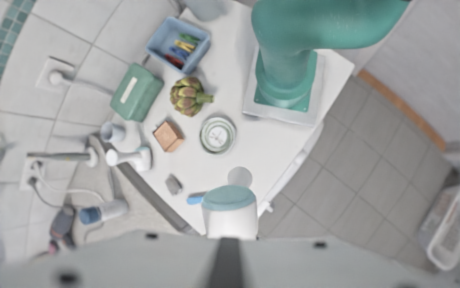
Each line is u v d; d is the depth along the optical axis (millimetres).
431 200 934
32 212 542
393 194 1038
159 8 552
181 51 537
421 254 912
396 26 571
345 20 168
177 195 530
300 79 346
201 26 542
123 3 443
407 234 973
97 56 489
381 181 1072
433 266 857
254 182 475
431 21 462
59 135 521
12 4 212
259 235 1280
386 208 1045
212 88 519
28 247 578
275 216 1260
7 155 374
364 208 1094
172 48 547
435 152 950
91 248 52
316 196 1195
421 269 892
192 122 529
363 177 1112
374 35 167
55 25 330
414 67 747
